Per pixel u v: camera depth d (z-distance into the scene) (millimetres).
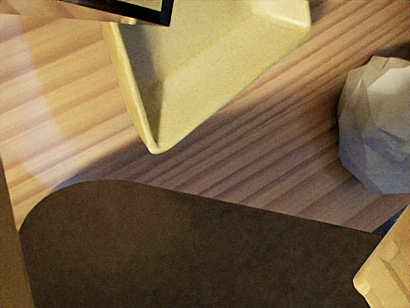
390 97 391
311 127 396
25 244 289
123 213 274
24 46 280
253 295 243
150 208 269
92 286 271
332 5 389
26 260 287
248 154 369
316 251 238
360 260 231
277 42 340
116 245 271
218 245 254
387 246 116
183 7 319
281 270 241
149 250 265
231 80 325
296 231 243
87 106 304
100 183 282
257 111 368
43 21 284
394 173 408
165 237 263
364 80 394
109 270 269
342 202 425
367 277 118
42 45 285
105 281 269
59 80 293
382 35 421
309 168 401
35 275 283
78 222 281
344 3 395
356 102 395
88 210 281
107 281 268
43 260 283
